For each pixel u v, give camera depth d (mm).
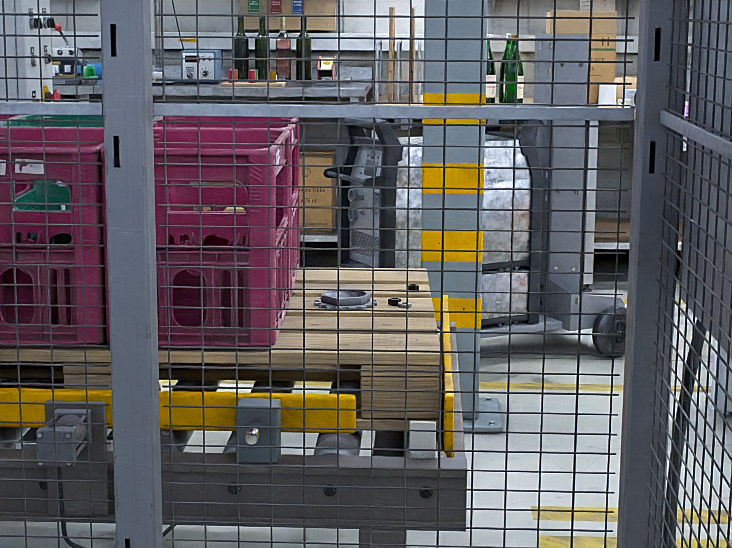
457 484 2318
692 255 1895
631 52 6695
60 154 2409
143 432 2046
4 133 2779
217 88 6119
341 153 6902
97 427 2306
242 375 2812
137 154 1967
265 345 2458
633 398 2003
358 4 6760
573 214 4997
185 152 2394
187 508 2347
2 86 3394
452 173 4048
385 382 2474
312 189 6335
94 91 6146
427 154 4041
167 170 2411
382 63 6809
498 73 6793
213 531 3354
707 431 4164
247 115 1975
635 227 1962
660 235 1956
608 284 6332
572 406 4414
